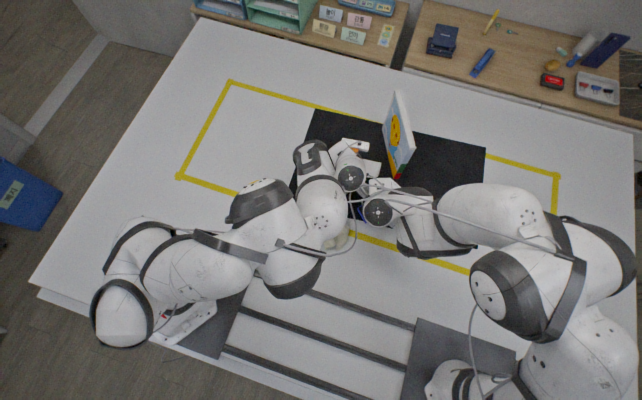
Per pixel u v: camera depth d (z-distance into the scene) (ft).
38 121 7.002
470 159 3.856
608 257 1.367
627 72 4.583
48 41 7.811
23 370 5.298
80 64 7.580
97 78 7.444
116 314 1.907
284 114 4.044
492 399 1.841
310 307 3.227
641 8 4.269
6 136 6.308
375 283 3.323
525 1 4.638
